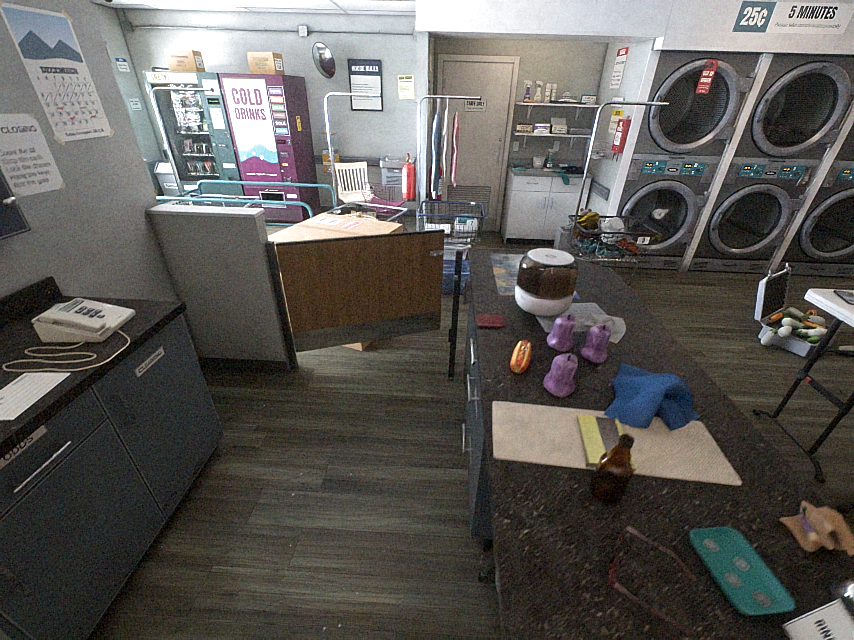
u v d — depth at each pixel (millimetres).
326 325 2581
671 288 3998
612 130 4101
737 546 764
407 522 1745
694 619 658
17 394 1111
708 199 3981
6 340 1344
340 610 1443
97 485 1280
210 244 2180
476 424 1564
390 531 1708
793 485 894
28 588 1076
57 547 1154
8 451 983
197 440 1803
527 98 4471
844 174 3808
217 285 2315
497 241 5139
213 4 4514
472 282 1814
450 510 1801
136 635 1361
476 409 1569
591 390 1166
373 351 2887
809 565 740
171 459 1632
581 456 945
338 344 2685
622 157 3831
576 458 940
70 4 1628
